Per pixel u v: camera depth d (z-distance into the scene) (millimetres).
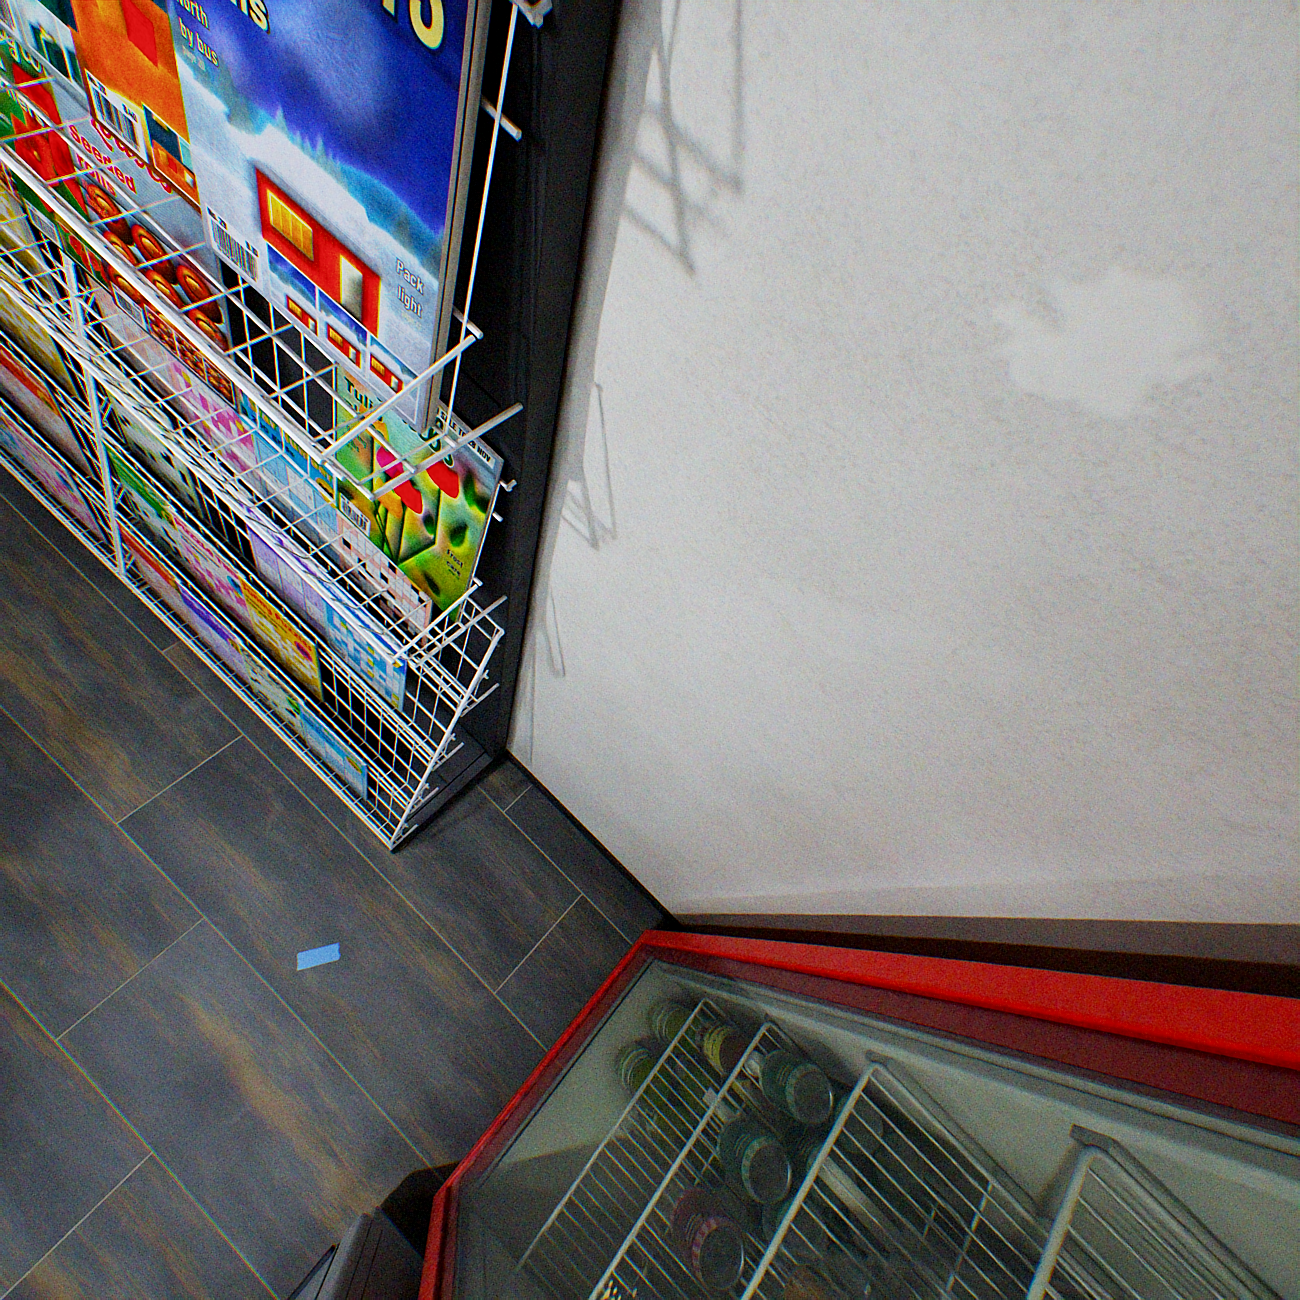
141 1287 1327
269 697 1602
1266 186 237
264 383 965
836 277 351
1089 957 600
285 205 438
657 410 507
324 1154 1457
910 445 384
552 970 1686
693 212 382
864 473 417
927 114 284
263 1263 1377
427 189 370
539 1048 1619
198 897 1569
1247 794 391
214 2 381
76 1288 1307
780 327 391
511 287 452
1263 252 247
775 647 608
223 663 1685
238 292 803
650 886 1700
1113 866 502
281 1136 1451
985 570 405
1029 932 638
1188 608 343
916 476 394
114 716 1666
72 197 792
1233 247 251
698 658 722
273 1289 1368
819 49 295
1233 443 287
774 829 895
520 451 588
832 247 343
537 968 1680
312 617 1307
